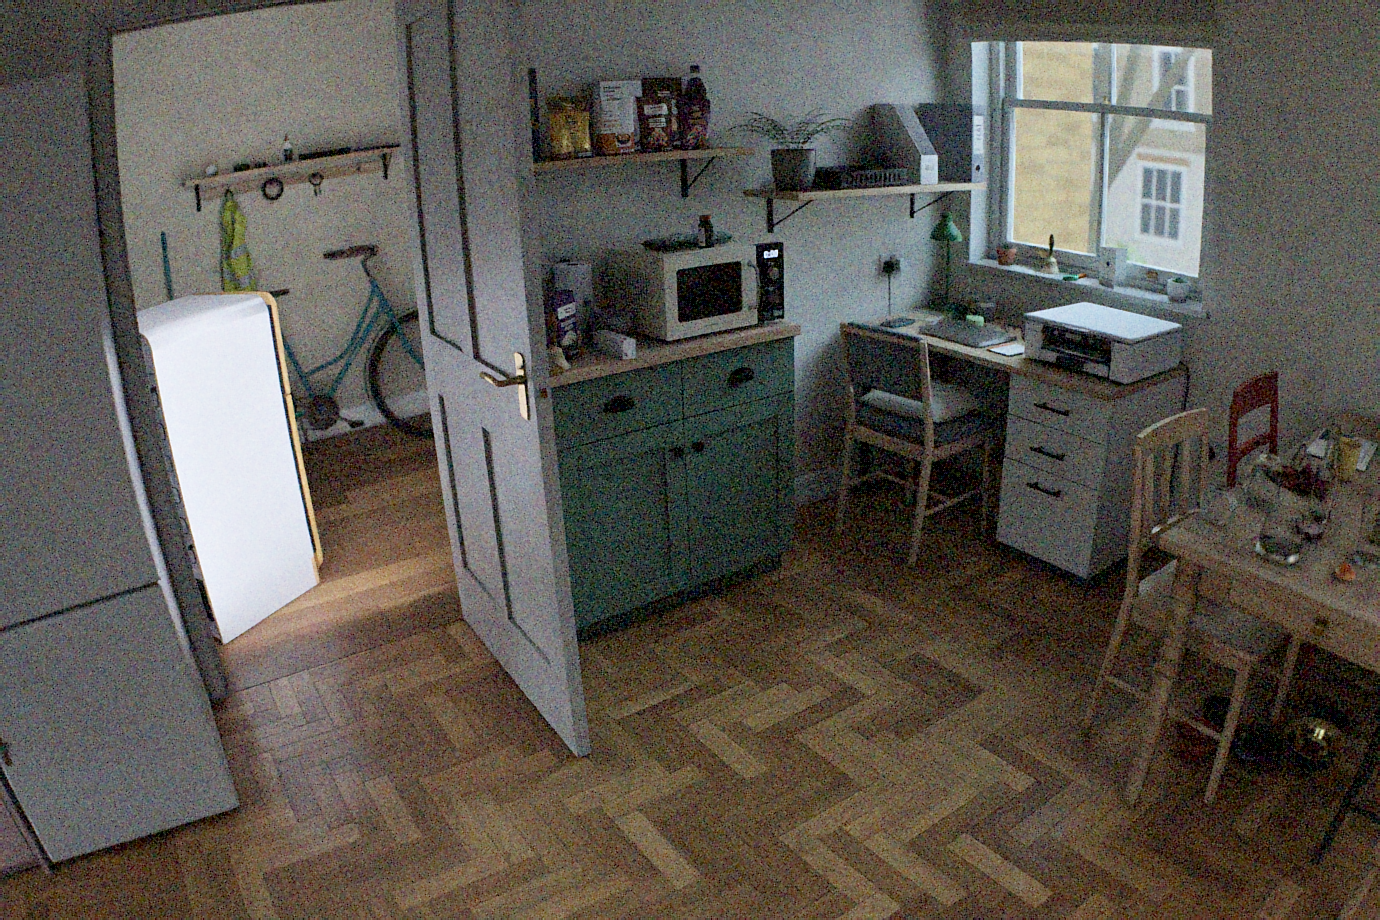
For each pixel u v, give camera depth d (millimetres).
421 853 2008
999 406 3836
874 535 3521
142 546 1761
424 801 2183
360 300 4728
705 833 2082
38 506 1586
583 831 2094
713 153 2778
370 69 4337
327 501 3992
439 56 2032
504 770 2305
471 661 2788
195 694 1924
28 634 1627
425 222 2428
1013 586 3105
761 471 3048
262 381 2898
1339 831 1807
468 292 2206
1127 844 1923
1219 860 1818
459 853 2014
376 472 4306
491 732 2456
